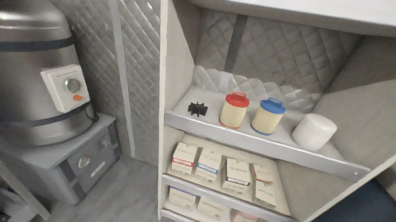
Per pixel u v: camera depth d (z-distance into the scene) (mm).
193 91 718
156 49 739
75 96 720
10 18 492
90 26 770
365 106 445
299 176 650
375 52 459
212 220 891
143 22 689
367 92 450
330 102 587
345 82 541
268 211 601
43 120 687
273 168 844
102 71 900
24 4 523
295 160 429
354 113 474
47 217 872
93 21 751
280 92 686
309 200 560
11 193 859
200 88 761
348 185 432
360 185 414
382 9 236
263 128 496
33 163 698
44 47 585
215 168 644
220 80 731
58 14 627
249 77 688
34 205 781
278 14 355
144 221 932
